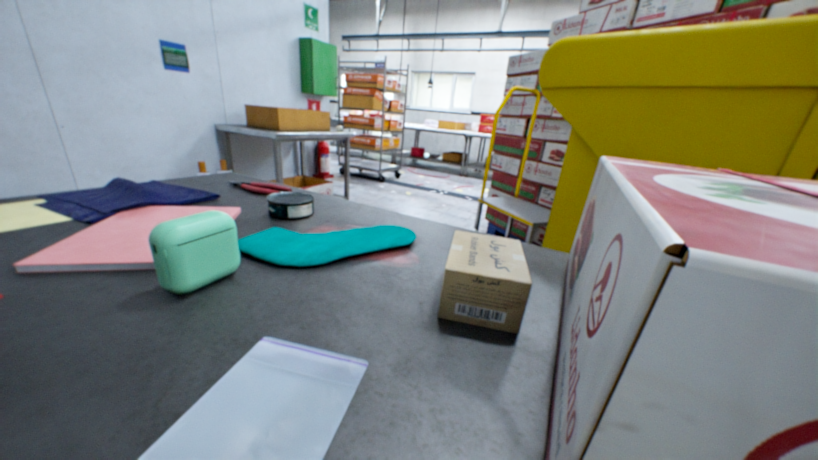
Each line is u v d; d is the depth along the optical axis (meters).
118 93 1.923
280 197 0.596
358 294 0.359
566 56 0.887
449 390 0.244
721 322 0.086
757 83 0.679
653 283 0.097
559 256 0.520
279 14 2.717
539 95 2.233
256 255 0.409
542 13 6.889
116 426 0.195
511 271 0.314
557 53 0.899
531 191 2.516
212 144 2.493
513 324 0.313
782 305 0.079
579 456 0.126
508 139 2.724
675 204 0.143
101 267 0.357
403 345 0.287
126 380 0.227
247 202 0.645
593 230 0.271
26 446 0.180
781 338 0.081
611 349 0.118
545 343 0.307
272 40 2.720
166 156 2.233
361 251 0.445
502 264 0.327
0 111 1.553
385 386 0.242
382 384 0.243
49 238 0.421
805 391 0.082
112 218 0.478
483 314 0.317
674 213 0.126
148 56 2.005
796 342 0.080
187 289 0.321
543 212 2.167
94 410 0.204
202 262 0.328
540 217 2.039
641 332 0.100
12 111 1.585
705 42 0.712
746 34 0.672
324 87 3.158
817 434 0.084
